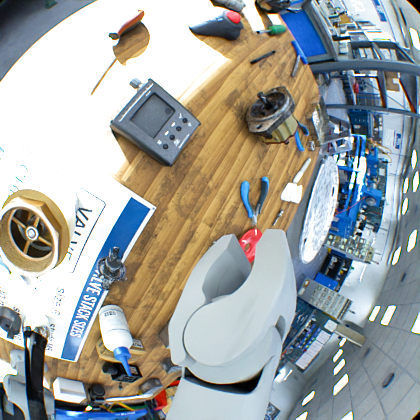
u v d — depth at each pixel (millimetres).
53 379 152
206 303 104
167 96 176
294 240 690
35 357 77
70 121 139
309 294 3737
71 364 190
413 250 1974
